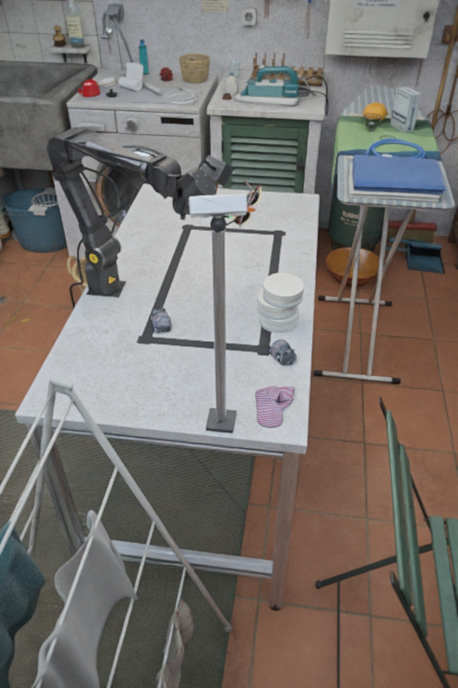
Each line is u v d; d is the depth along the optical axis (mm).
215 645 1663
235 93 2661
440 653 1649
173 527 1948
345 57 2845
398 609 1743
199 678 1598
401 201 1823
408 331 2725
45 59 3050
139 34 2914
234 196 924
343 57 2846
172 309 1576
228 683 1592
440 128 2993
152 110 2566
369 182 1829
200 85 2780
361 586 1797
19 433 2258
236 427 1260
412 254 3223
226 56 2921
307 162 2638
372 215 3027
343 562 1857
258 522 1966
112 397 1328
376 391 2430
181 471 2120
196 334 1496
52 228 3155
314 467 2138
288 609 1744
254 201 1500
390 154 2090
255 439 1234
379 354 2604
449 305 2876
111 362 1417
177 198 1312
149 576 1819
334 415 2330
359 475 2110
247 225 1917
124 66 3025
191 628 1478
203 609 1741
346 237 3126
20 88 3123
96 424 1176
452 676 1603
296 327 1517
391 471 1155
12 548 1103
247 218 1473
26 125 2684
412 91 2178
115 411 1296
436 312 2833
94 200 2869
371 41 2640
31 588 1193
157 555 1640
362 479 2097
